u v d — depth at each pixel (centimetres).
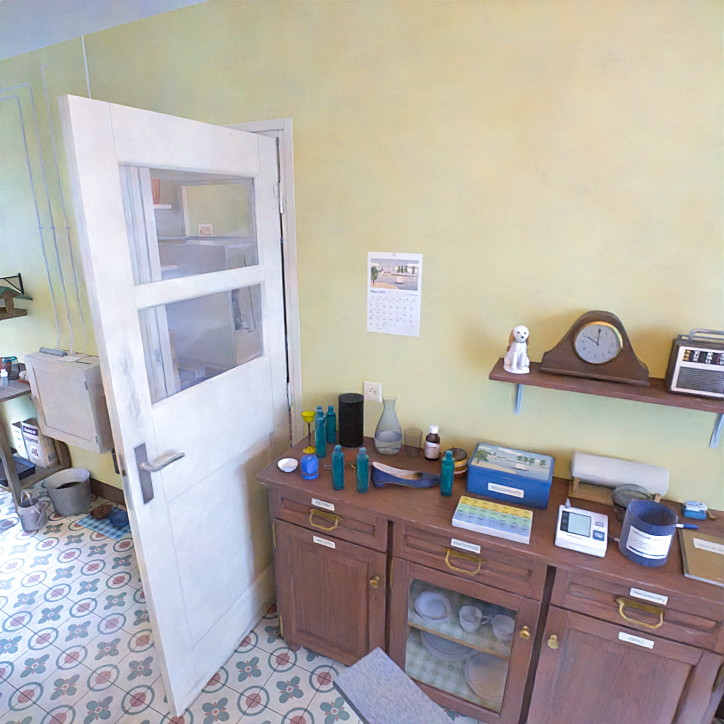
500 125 141.3
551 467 150.4
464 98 143.4
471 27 136.8
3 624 202.8
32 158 237.3
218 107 181.4
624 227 134.8
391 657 164.4
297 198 178.0
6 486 273.8
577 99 130.7
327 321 187.7
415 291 167.9
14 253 266.9
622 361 134.7
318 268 182.6
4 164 248.8
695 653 116.6
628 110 126.3
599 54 125.3
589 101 129.6
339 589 165.8
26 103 228.1
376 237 168.8
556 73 131.1
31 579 229.6
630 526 122.4
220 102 180.4
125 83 197.7
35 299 270.1
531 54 132.3
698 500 146.6
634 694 127.5
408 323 172.4
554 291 148.2
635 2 118.5
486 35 135.8
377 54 150.5
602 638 127.7
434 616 163.8
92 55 201.3
